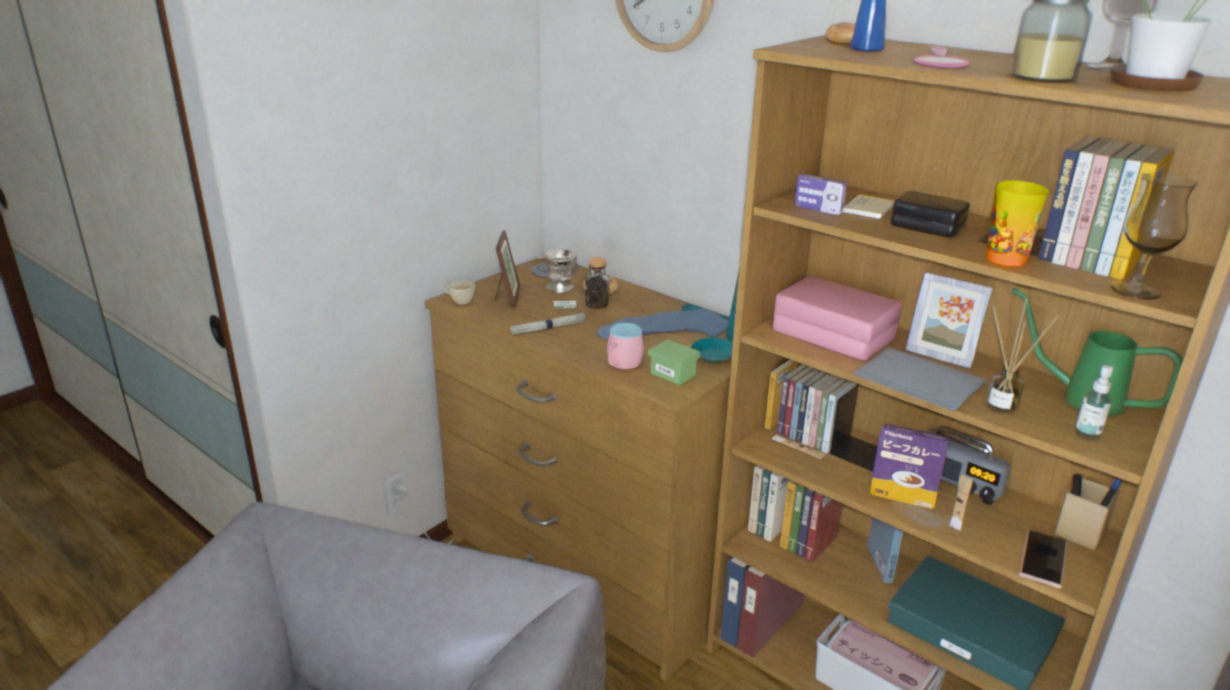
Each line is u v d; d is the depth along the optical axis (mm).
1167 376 1605
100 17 1961
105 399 2993
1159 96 1265
